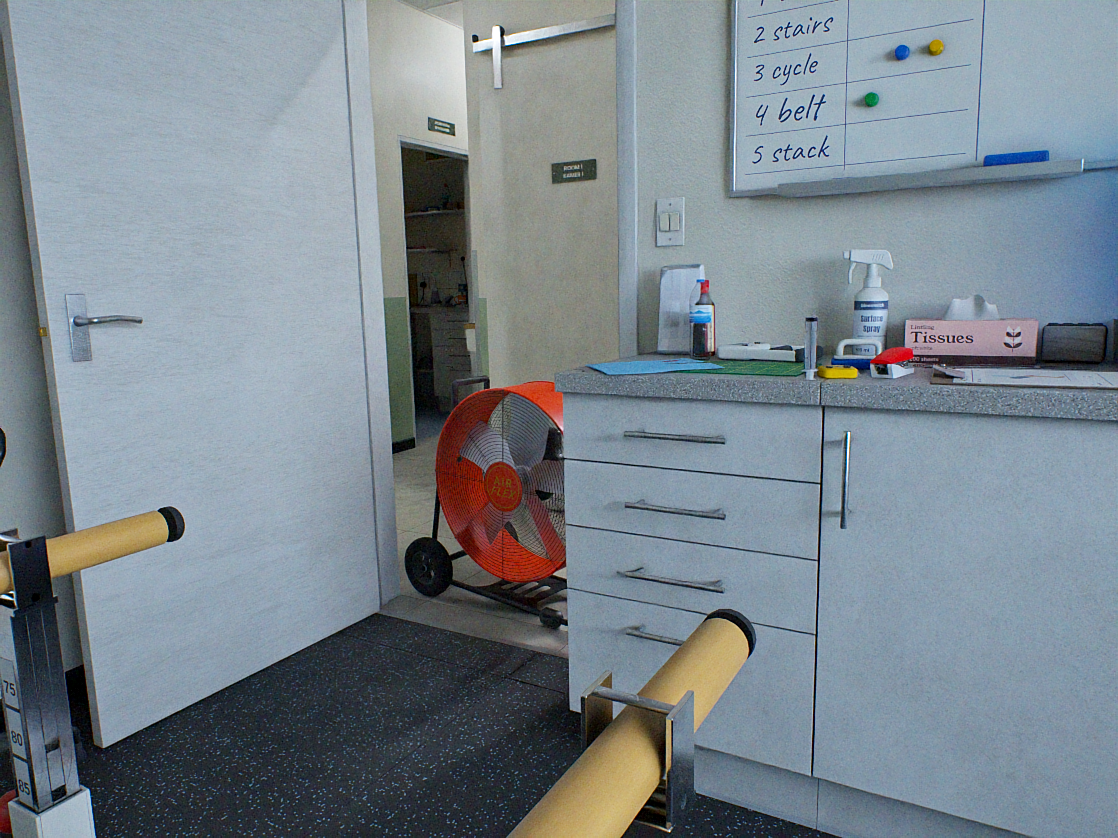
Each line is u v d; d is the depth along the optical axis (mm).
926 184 1617
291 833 1606
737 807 1652
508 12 3603
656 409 1542
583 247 3538
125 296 1881
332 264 2410
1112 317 1562
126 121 1855
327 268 2395
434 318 6796
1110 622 1221
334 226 2407
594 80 3391
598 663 1700
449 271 7352
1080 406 1172
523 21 3573
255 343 2196
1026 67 1558
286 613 2350
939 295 1707
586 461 1639
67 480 1802
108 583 1892
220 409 2117
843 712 1451
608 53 3342
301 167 2288
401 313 5271
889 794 1432
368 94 2554
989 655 1314
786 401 1385
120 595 1919
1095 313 1575
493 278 3799
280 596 2327
